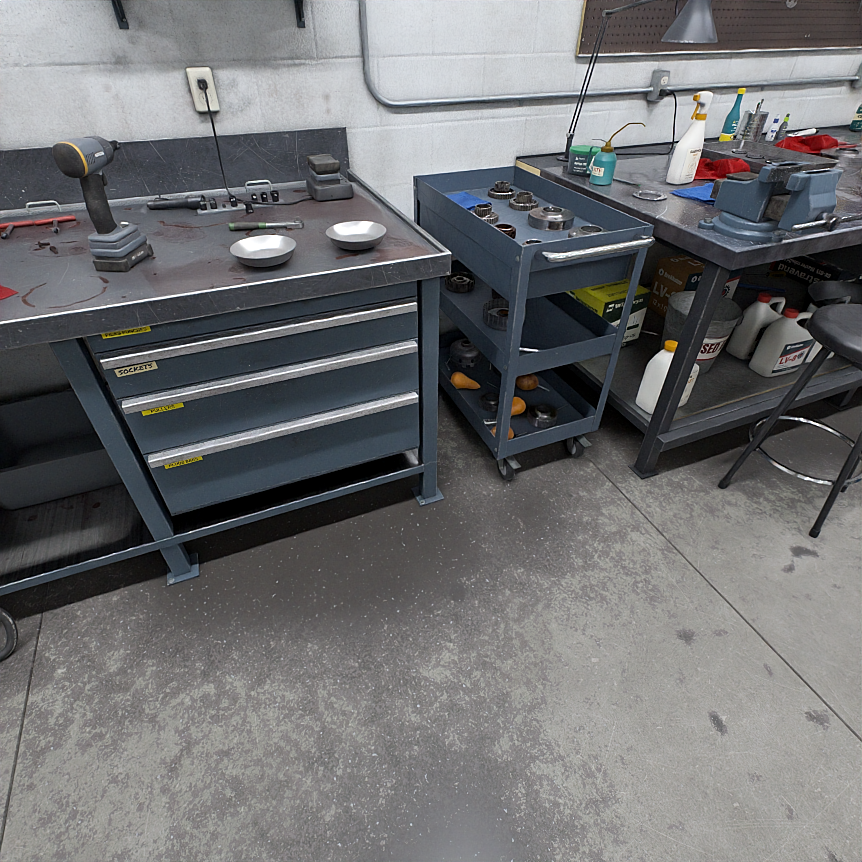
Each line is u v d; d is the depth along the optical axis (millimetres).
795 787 1142
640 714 1259
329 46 1643
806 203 1227
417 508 1776
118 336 1077
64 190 1576
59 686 1307
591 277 1504
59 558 1395
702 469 1931
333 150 1804
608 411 2208
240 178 1742
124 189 1634
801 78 2429
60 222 1426
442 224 1727
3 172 1497
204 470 1361
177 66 1528
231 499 1470
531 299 1981
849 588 1535
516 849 1056
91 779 1150
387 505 1786
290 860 1041
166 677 1325
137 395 1170
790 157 2057
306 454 1465
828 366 2122
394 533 1691
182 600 1497
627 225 1510
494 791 1134
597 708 1269
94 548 1421
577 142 2174
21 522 1492
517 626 1438
